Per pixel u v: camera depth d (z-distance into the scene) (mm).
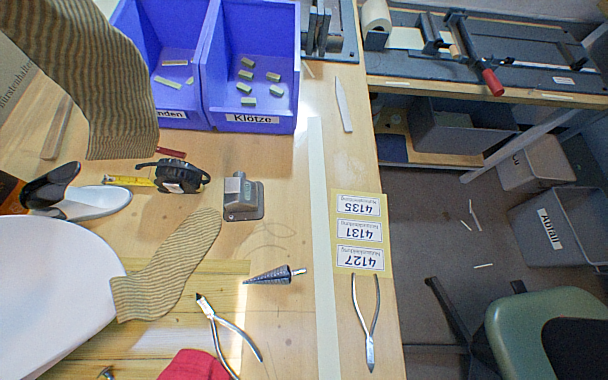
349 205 435
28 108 455
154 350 321
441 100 1335
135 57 211
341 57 585
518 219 1363
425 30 822
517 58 882
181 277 356
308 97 535
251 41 531
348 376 332
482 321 1181
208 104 396
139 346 321
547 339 489
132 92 219
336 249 401
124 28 421
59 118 426
